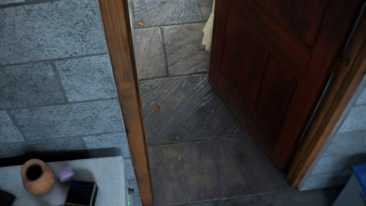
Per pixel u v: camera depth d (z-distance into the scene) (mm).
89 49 1134
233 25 2122
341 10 1333
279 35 1753
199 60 2939
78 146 1578
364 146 1847
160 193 2299
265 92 2098
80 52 1141
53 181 1404
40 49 1114
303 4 1518
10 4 975
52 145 1554
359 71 1386
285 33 1704
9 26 1031
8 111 1344
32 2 978
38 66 1172
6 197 1411
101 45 1126
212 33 2396
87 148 1597
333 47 1451
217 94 2731
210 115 2625
